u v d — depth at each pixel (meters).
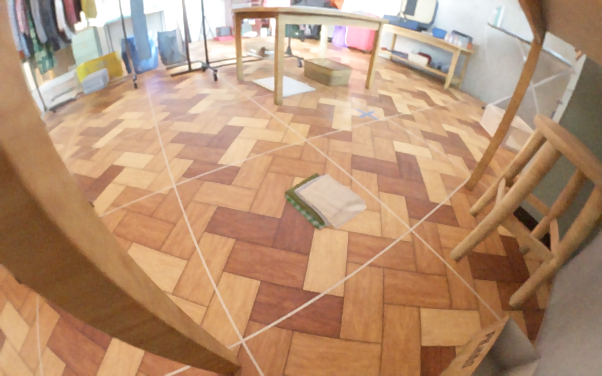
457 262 0.593
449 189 0.831
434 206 0.759
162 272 0.549
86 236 0.078
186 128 1.080
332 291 0.541
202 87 1.527
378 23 1.239
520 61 1.384
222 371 0.343
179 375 0.378
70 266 0.068
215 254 0.601
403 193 0.800
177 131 1.060
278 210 0.721
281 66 1.129
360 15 1.108
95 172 0.830
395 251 0.625
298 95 1.414
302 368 0.412
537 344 0.361
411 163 0.940
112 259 0.098
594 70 0.246
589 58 0.244
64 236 0.061
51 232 0.056
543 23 0.286
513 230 0.433
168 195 0.748
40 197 0.050
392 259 0.606
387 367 0.406
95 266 0.077
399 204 0.759
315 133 1.065
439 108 1.510
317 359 0.426
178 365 0.393
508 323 0.337
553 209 0.447
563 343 0.254
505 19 1.285
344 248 0.631
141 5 1.155
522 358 0.293
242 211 0.712
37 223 0.050
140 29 1.279
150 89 1.574
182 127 1.088
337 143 1.012
